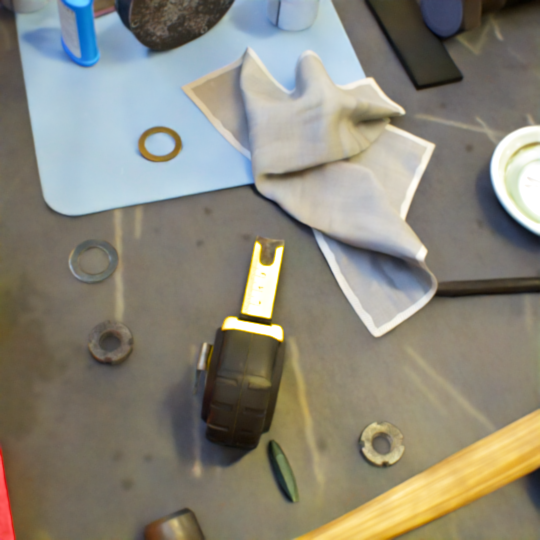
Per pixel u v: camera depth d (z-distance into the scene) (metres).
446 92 0.602
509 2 0.622
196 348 0.486
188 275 0.509
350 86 0.591
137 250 0.514
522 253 0.539
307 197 0.539
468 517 0.451
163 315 0.494
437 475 0.438
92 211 0.522
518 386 0.492
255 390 0.406
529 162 0.566
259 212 0.536
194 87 0.577
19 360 0.472
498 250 0.539
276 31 0.613
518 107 0.602
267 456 0.458
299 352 0.491
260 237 0.514
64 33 0.566
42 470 0.443
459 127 0.587
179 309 0.497
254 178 0.534
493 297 0.521
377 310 0.505
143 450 0.453
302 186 0.543
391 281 0.513
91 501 0.437
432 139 0.579
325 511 0.446
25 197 0.525
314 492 0.451
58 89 0.568
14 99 0.563
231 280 0.510
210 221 0.529
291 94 0.577
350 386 0.483
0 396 0.460
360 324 0.503
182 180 0.540
